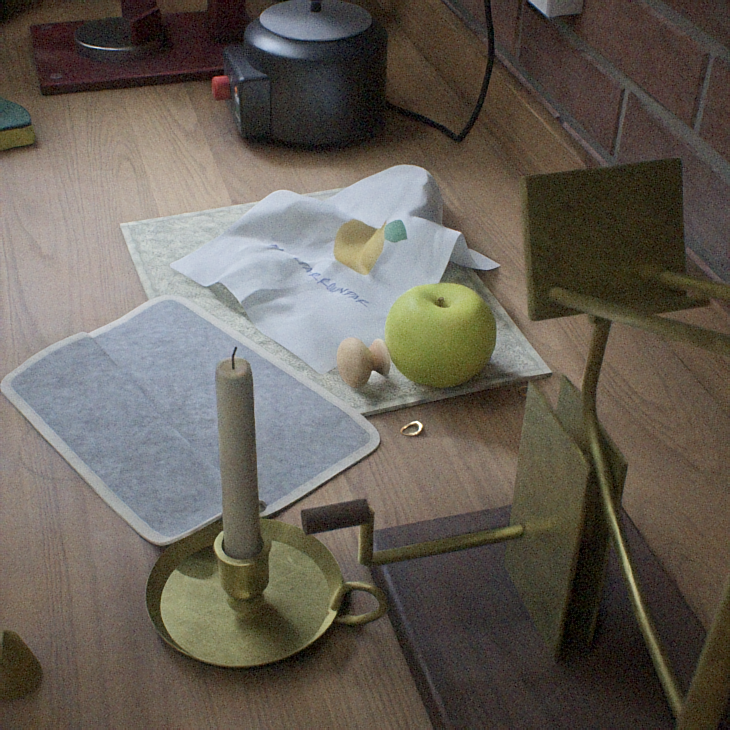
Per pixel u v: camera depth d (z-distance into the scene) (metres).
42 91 1.310
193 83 1.347
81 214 1.102
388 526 0.777
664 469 0.826
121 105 1.297
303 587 0.727
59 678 0.674
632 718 0.629
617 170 0.537
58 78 1.319
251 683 0.673
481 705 0.634
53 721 0.651
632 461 0.832
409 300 0.864
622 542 0.573
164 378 0.895
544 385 0.902
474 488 0.807
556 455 0.611
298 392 0.880
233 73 1.192
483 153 1.216
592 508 0.619
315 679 0.676
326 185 1.155
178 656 0.688
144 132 1.244
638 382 0.906
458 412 0.874
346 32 1.164
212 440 0.835
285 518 0.781
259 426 0.847
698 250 0.922
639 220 0.544
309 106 1.176
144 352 0.923
